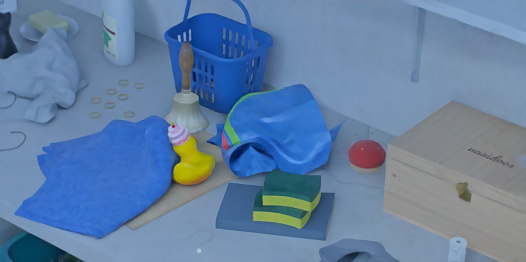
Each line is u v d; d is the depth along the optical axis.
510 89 2.589
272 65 2.919
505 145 2.510
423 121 2.571
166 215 2.551
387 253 2.375
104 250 2.462
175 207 2.564
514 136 2.535
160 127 2.589
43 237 2.545
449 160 2.467
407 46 2.693
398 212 2.553
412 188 2.512
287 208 2.489
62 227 2.504
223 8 2.942
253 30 2.861
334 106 2.860
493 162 2.464
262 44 2.858
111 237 2.493
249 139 2.715
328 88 2.851
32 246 2.912
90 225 2.489
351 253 2.435
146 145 2.649
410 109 2.745
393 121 2.782
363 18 2.731
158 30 3.082
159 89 2.914
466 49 2.614
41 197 2.570
